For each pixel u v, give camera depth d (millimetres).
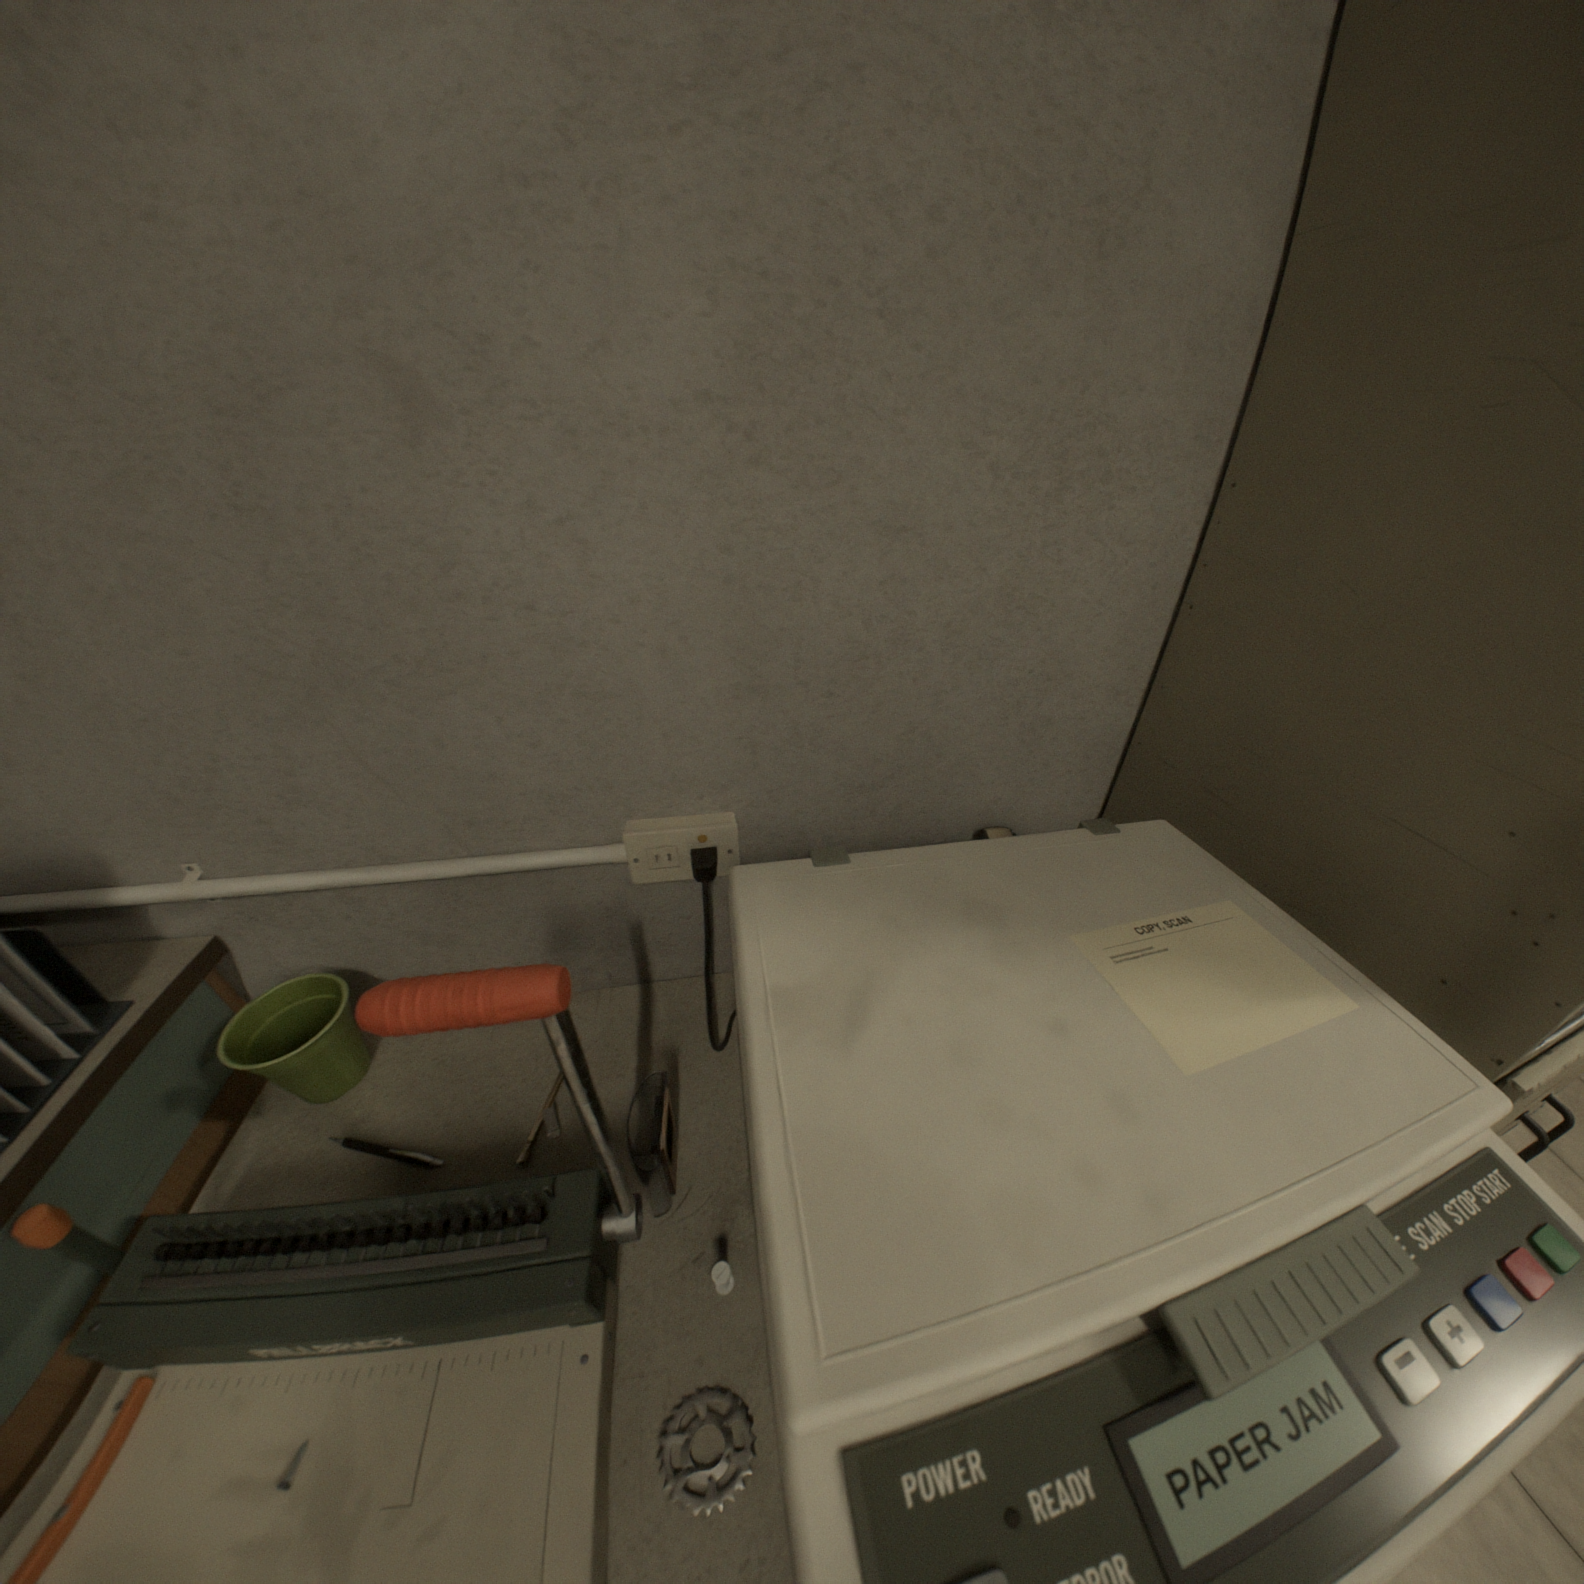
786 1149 208
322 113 227
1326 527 381
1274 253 369
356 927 528
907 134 295
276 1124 473
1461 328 268
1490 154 225
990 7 260
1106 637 542
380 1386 297
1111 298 371
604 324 321
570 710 459
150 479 297
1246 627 461
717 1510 288
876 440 397
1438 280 272
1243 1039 257
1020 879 369
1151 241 353
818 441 389
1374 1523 118
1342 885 396
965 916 334
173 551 323
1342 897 397
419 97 236
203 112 211
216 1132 479
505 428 340
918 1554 124
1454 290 266
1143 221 345
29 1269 289
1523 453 253
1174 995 282
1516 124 212
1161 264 363
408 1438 277
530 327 313
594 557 398
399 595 379
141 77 197
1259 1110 224
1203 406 431
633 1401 335
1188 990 285
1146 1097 231
